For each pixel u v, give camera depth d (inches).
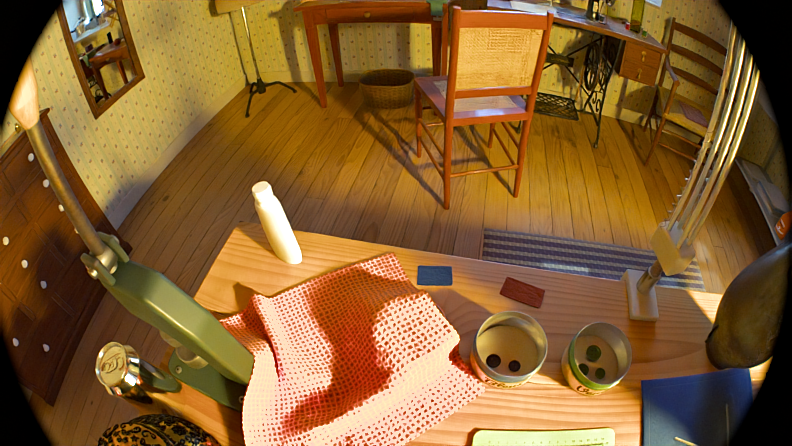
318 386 15.09
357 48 91.42
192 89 83.27
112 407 39.43
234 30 92.40
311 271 19.76
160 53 67.46
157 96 71.33
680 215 59.31
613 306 16.85
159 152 77.04
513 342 16.19
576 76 80.09
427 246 58.53
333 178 70.93
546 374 14.96
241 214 66.04
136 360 11.53
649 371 14.00
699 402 11.91
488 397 14.59
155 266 58.61
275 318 17.55
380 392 13.96
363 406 13.74
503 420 13.77
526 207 62.96
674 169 69.31
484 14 37.60
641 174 68.12
